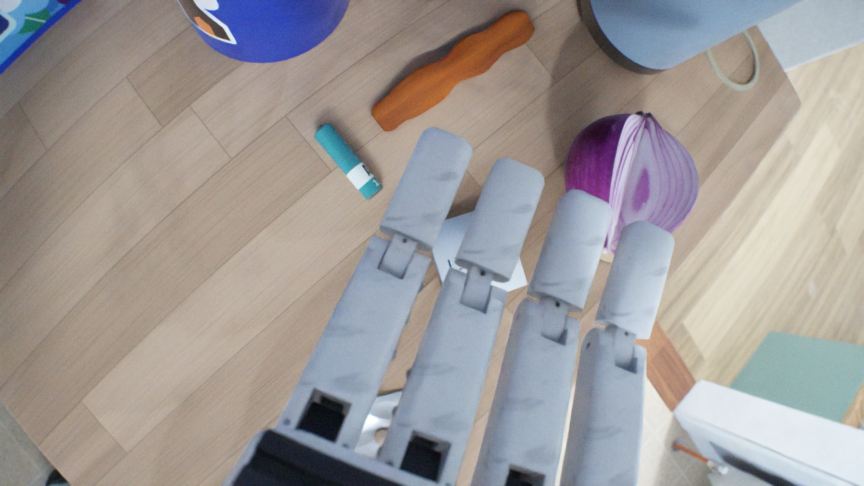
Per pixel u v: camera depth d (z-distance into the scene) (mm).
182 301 208
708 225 275
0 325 185
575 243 107
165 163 206
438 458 82
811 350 1155
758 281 1358
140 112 203
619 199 208
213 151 212
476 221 107
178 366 207
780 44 345
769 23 340
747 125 286
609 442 88
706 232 275
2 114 184
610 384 96
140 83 203
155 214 205
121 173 201
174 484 205
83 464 194
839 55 1522
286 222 220
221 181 213
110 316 200
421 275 102
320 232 223
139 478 201
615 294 108
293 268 220
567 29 253
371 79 229
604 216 109
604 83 258
